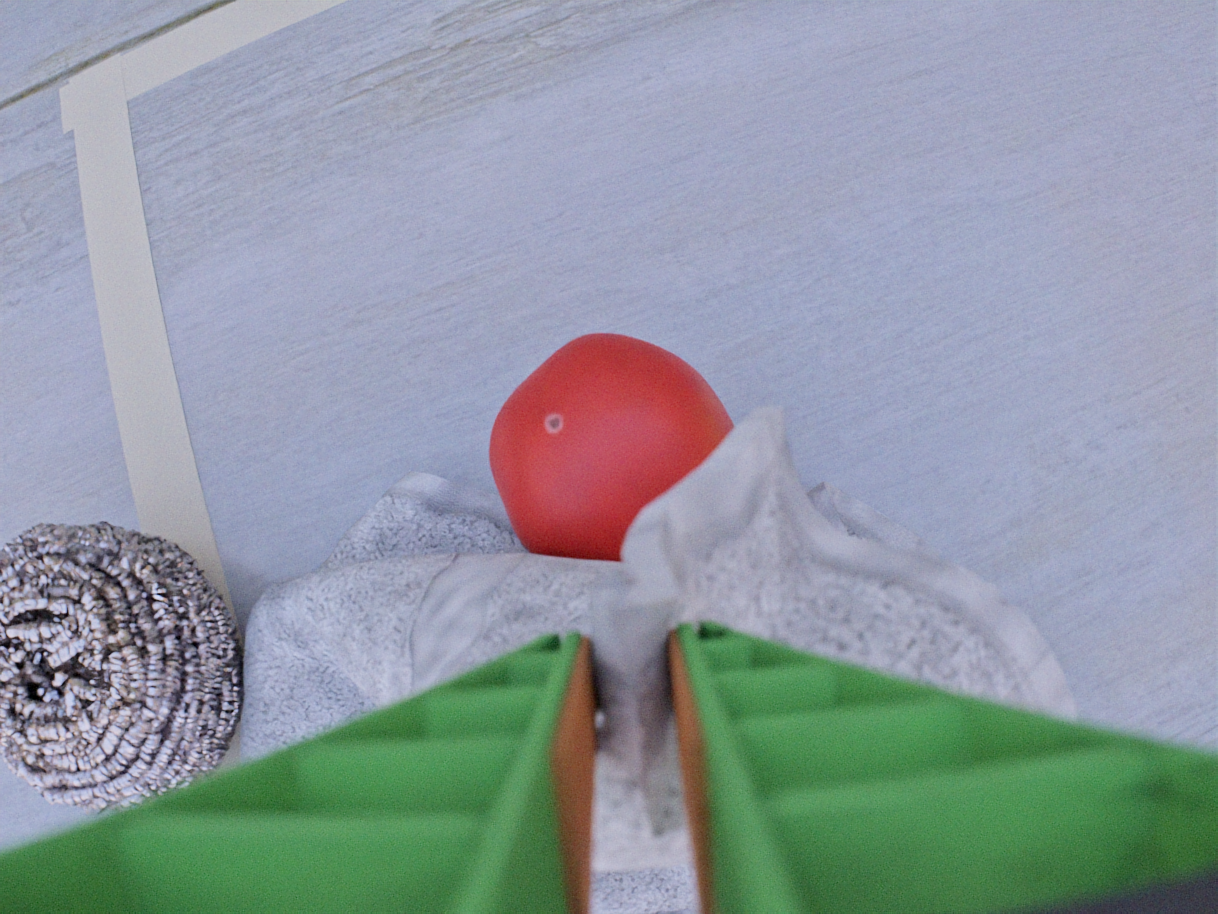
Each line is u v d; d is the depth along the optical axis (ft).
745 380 0.900
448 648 0.567
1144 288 0.888
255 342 0.955
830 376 0.894
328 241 0.976
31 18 1.115
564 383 0.699
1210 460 0.840
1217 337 0.869
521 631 0.540
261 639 0.788
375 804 0.202
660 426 0.675
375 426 0.921
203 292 0.975
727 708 0.246
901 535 0.839
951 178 0.933
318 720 0.792
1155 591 0.816
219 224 0.994
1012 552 0.839
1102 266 0.897
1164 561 0.822
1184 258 0.892
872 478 0.867
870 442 0.875
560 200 0.963
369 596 0.696
